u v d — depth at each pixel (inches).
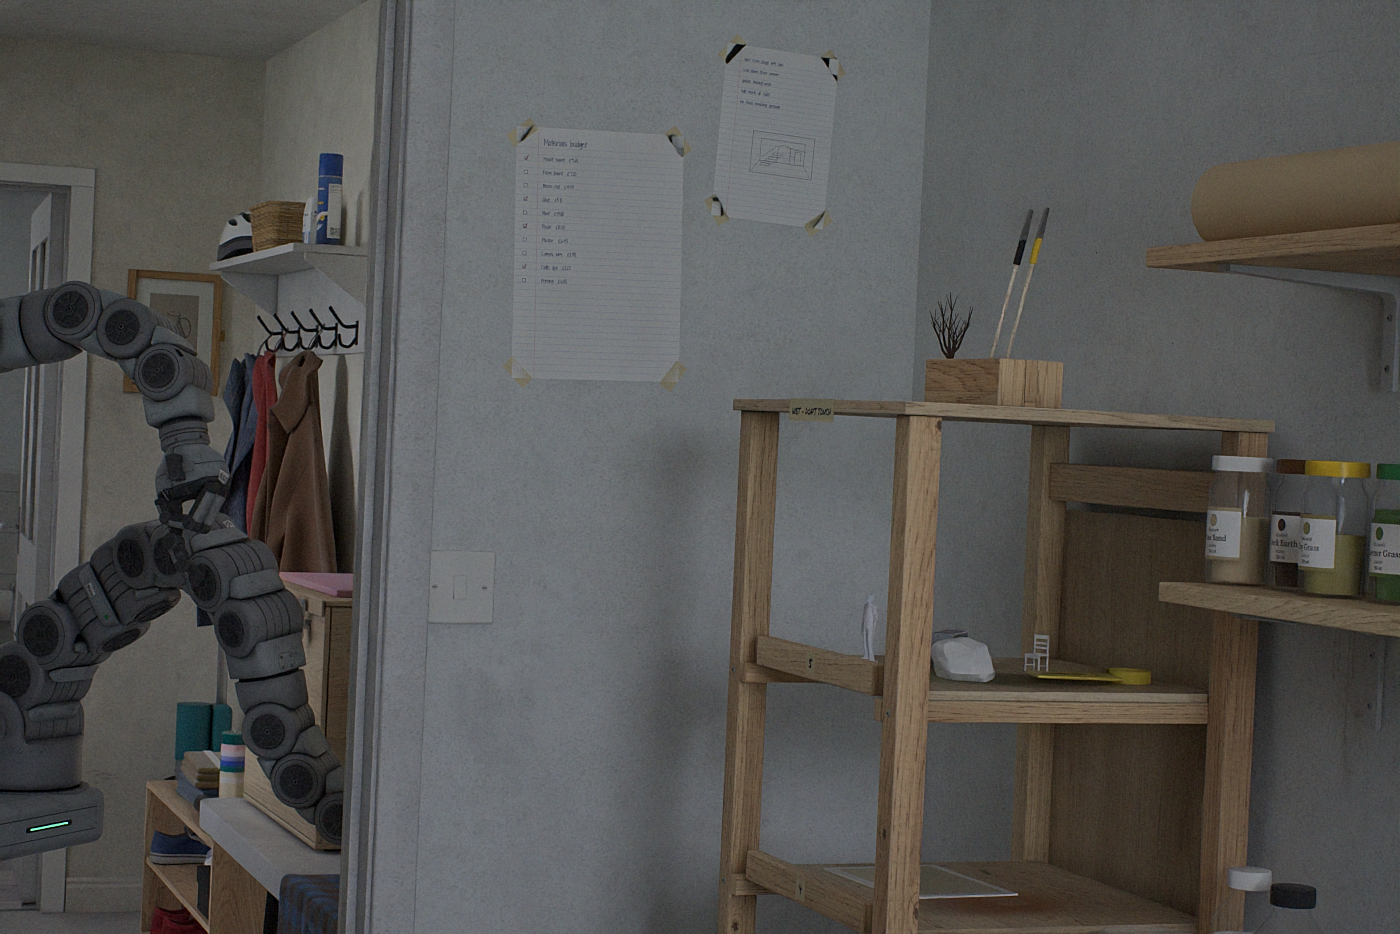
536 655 122.85
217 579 136.15
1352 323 94.25
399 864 120.33
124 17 263.03
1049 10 117.02
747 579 106.82
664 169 124.23
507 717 122.46
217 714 283.46
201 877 239.48
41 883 285.12
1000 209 120.81
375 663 120.32
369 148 241.93
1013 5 120.36
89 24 269.05
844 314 127.70
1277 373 98.69
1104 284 111.39
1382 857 91.34
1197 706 98.15
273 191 284.35
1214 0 103.92
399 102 120.07
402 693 120.12
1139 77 109.27
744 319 125.91
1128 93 110.08
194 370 126.31
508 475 122.10
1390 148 83.04
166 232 287.81
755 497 106.83
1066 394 114.18
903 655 92.52
